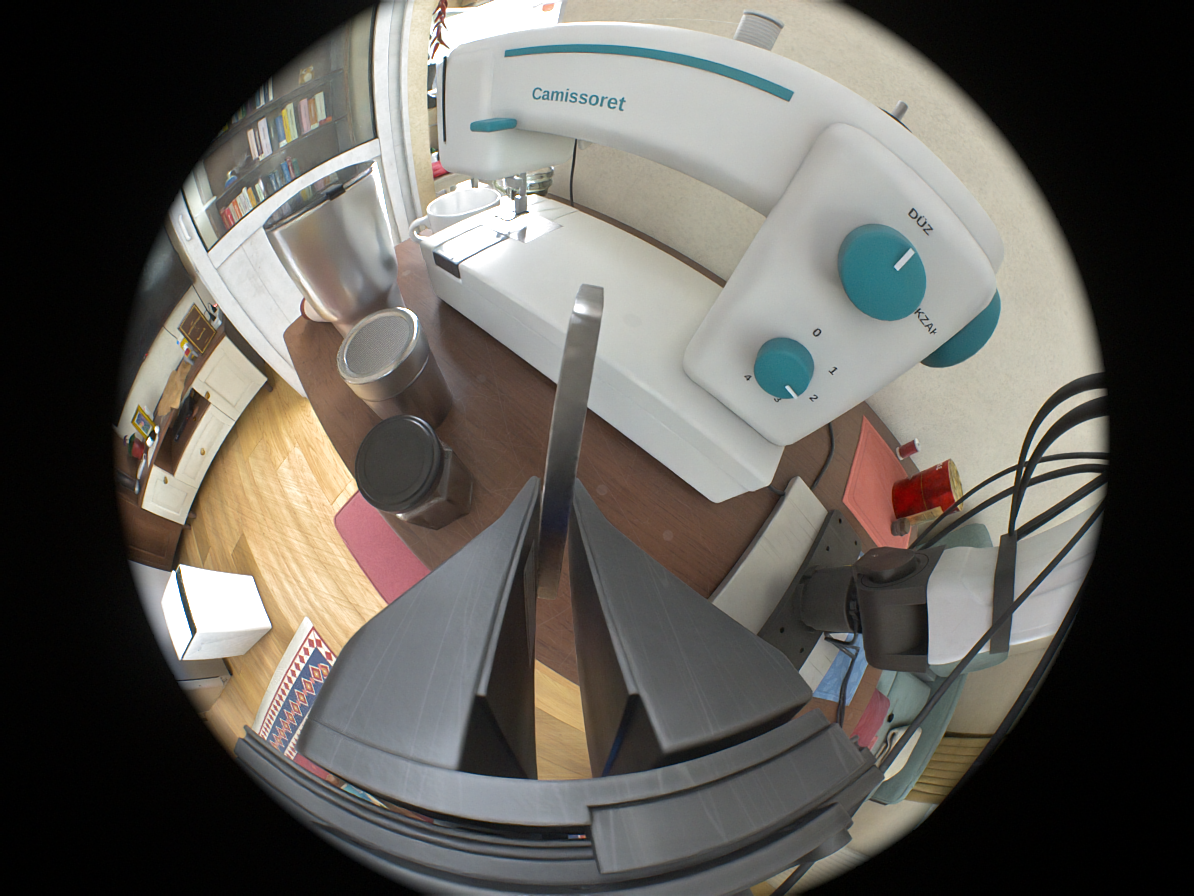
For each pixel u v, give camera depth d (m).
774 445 0.194
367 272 0.150
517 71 0.071
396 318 0.178
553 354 0.228
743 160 0.080
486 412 0.251
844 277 0.075
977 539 0.240
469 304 0.249
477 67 0.066
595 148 0.348
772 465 0.187
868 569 0.140
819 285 0.096
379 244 0.146
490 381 0.263
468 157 0.139
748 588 0.218
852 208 0.062
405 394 0.176
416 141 0.581
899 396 0.345
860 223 0.064
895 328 0.082
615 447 0.262
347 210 0.099
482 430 0.243
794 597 0.211
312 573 0.645
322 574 0.660
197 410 0.389
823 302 0.100
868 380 0.108
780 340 0.125
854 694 0.189
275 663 0.390
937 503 0.234
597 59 0.058
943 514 0.121
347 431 0.213
